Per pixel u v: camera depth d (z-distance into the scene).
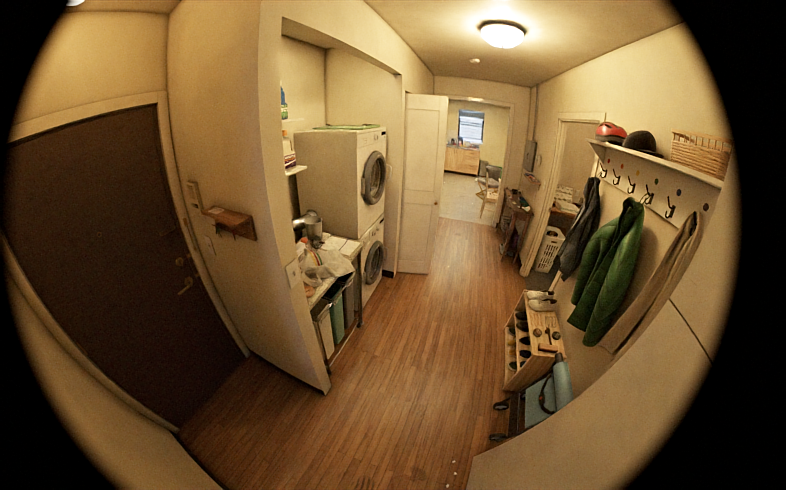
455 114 6.980
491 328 1.946
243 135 0.664
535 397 0.887
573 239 1.206
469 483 0.666
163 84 0.738
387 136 2.087
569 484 0.185
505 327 1.865
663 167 0.461
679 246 0.335
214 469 0.682
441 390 1.427
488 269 2.819
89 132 0.453
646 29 0.317
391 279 2.723
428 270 2.743
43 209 0.296
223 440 0.903
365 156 1.710
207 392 1.181
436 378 1.534
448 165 7.240
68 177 0.398
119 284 0.679
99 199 0.565
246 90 0.589
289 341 1.143
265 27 0.501
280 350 1.283
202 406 1.094
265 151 0.671
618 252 0.649
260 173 0.697
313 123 2.076
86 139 0.447
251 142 0.661
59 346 0.284
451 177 6.888
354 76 1.945
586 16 0.520
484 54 1.724
